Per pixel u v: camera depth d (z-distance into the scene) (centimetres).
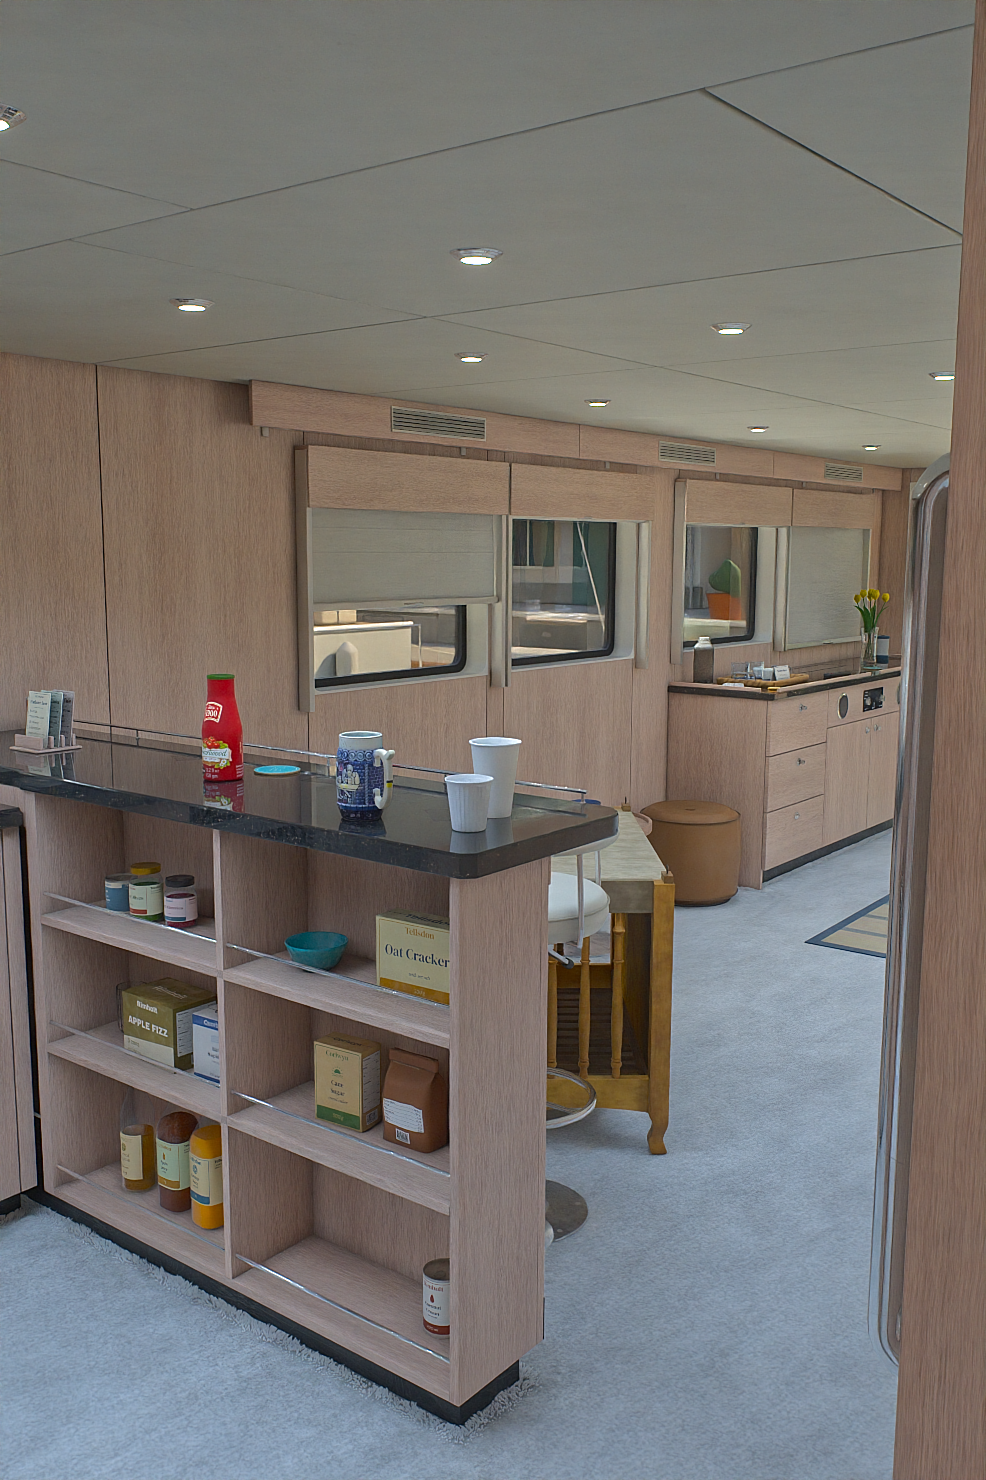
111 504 346.0
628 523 549.8
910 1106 79.3
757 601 659.5
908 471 740.9
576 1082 295.1
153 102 138.7
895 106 138.8
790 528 651.4
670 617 578.3
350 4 113.4
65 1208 286.7
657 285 234.1
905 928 77.8
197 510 368.4
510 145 152.8
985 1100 67.1
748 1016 413.5
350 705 424.5
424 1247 244.0
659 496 561.2
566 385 375.7
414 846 202.8
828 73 129.3
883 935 499.7
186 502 365.1
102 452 342.3
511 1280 221.4
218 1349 240.3
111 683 351.4
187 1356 238.2
